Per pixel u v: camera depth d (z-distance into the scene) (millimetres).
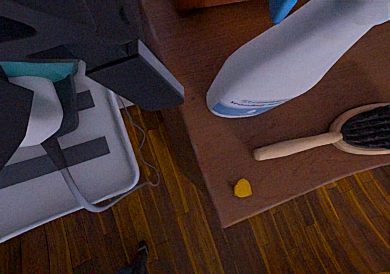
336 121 276
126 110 1059
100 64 67
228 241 1093
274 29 136
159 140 1113
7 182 225
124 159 245
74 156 236
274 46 134
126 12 55
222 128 264
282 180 266
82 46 59
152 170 1087
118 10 55
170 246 1053
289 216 1156
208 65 273
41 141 181
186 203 1089
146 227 1048
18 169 228
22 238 979
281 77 147
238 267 1083
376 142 260
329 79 295
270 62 140
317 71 143
